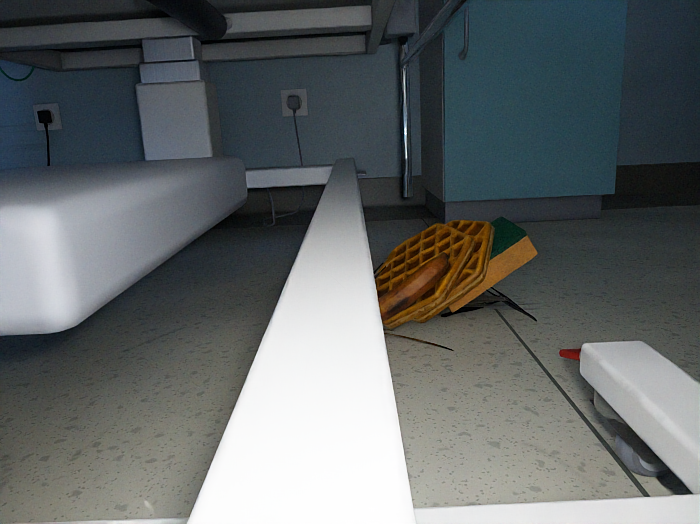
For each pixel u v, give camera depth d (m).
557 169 1.328
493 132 1.305
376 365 0.178
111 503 0.400
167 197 0.496
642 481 0.393
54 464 0.453
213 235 1.463
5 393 0.588
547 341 0.651
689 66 1.689
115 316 0.829
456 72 1.270
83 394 0.577
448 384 0.557
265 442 0.137
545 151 1.317
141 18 1.151
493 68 1.268
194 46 1.113
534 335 0.671
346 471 0.123
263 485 0.120
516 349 0.633
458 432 0.469
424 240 0.793
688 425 0.289
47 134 1.719
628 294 0.805
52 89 1.710
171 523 0.239
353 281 0.277
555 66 1.266
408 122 1.195
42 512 0.394
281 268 1.069
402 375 0.583
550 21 1.241
